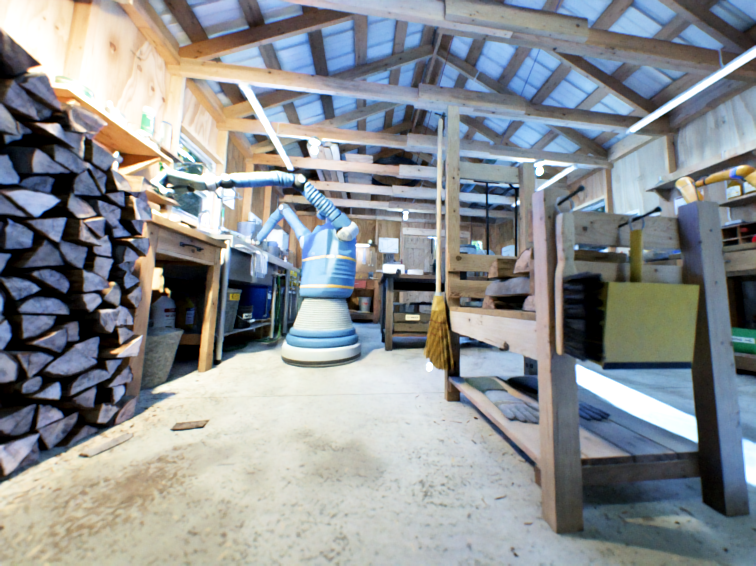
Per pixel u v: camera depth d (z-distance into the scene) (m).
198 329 1.651
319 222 5.300
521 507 0.522
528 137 3.515
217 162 2.479
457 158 1.177
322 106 3.150
